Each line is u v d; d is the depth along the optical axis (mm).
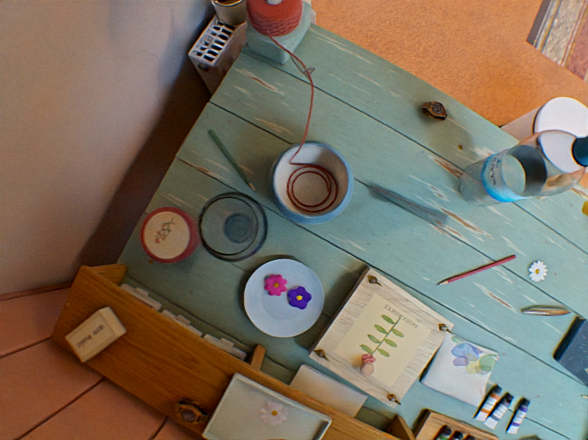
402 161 705
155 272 705
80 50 510
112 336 516
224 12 705
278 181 678
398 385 655
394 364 656
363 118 709
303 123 710
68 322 549
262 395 538
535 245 696
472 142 704
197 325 701
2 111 432
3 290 612
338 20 1517
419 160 704
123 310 548
